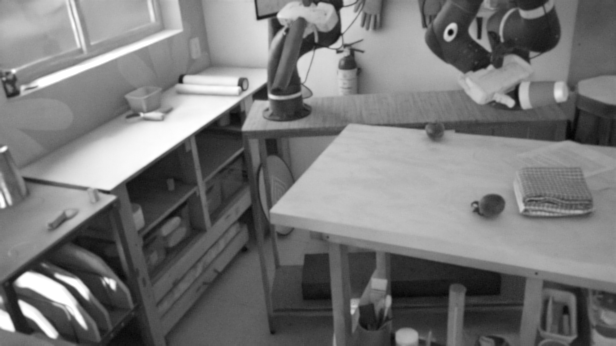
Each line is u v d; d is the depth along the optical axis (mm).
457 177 1609
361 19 2948
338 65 3047
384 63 3051
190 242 2641
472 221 1394
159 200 2485
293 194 1583
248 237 3201
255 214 2292
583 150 1710
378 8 2880
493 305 2472
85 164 2246
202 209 2660
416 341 1699
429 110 2183
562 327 1553
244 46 3333
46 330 1855
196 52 3263
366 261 2632
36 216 1913
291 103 2186
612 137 2365
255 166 3117
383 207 1485
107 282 2131
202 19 3332
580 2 2554
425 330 2545
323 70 3208
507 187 1537
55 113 2388
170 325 2565
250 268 3062
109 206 1987
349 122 2126
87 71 2531
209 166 2771
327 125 2113
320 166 1734
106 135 2520
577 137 2512
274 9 2042
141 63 2866
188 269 2598
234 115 3371
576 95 2487
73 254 2133
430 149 1792
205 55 3401
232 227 3040
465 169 1650
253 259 3137
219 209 2903
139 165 2202
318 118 2185
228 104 2791
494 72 1341
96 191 1972
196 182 2596
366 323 1748
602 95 2401
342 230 1437
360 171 1685
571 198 1351
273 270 3032
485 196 1386
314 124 2131
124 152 2330
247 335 2593
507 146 1774
